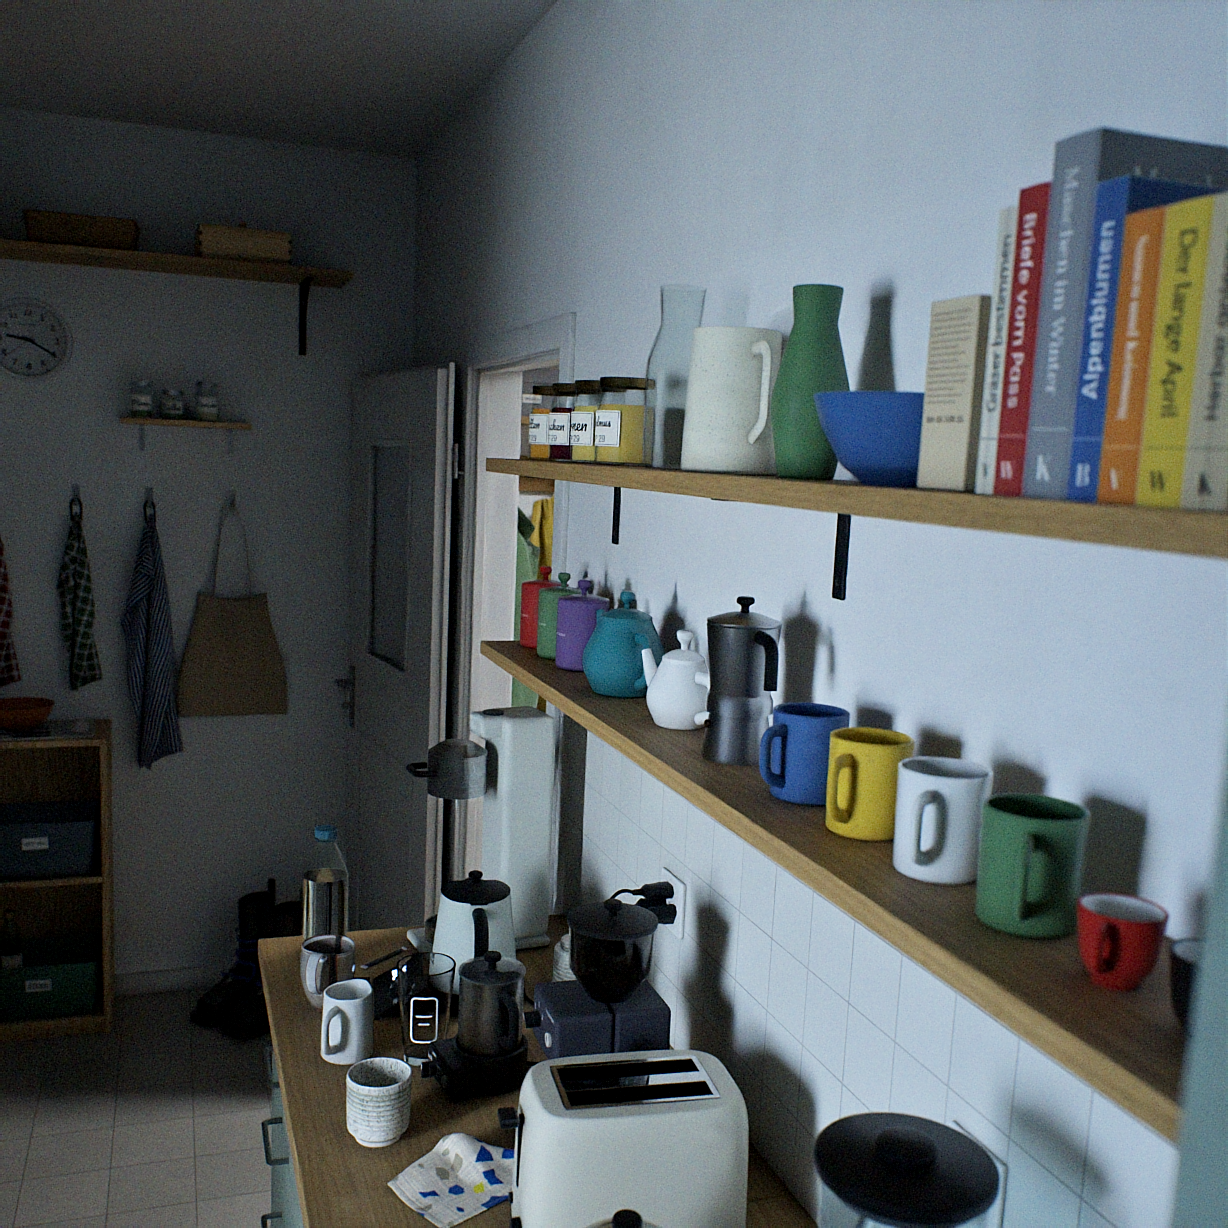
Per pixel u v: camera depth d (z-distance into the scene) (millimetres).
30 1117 3344
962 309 976
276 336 3949
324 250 3956
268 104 3440
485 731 2251
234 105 3467
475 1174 1590
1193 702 973
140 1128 3316
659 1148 1404
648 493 2080
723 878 1786
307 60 3025
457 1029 2001
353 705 4073
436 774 2220
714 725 1501
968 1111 1238
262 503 4013
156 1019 3937
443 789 2228
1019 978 898
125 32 2877
